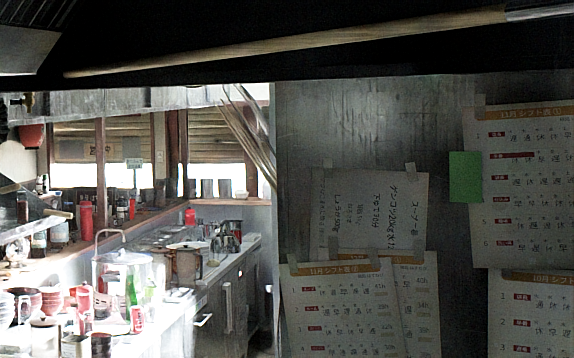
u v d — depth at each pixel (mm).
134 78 2085
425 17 1172
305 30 1962
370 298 1945
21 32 921
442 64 1816
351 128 1947
